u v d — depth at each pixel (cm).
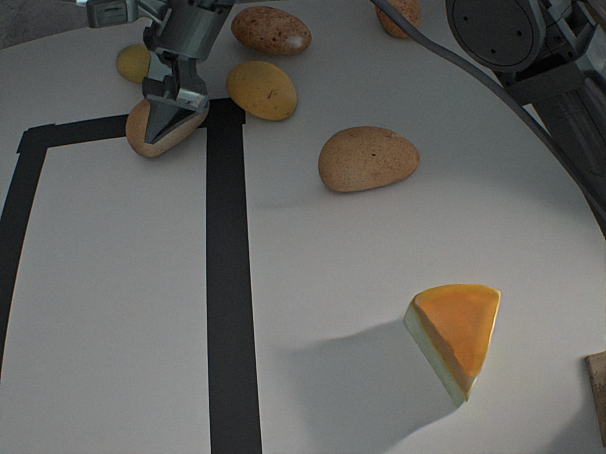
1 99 62.5
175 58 46.1
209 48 45.6
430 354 40.0
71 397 40.3
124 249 48.0
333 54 62.7
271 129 55.5
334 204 49.8
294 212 49.4
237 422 39.0
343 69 60.9
